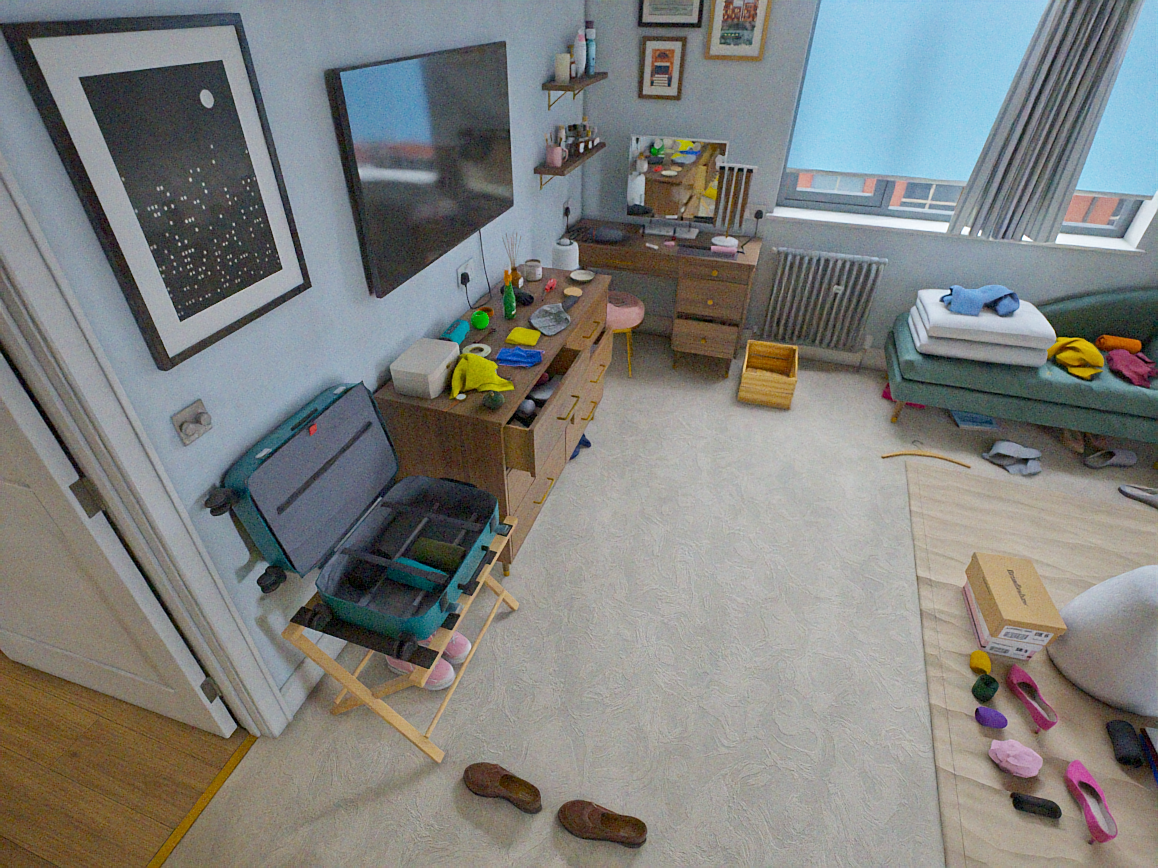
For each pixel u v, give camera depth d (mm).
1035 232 3084
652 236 3676
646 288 4118
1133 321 3157
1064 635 2121
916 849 1725
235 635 1702
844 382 3759
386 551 1959
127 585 1514
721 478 3026
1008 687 2109
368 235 1856
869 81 3115
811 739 1977
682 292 3549
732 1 3068
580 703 2076
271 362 1653
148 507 1362
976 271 3402
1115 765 1903
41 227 1073
